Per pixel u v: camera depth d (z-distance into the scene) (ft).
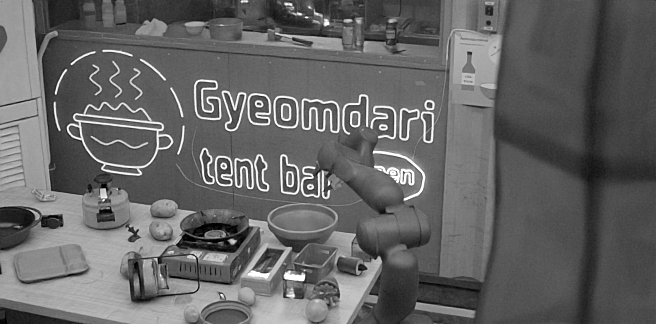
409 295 8.606
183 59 15.147
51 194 13.878
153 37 15.190
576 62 2.900
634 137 2.948
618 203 3.055
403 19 23.880
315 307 10.434
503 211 3.450
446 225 14.684
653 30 2.844
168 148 15.806
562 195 3.096
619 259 3.166
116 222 12.789
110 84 15.723
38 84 14.204
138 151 16.008
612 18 2.780
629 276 3.188
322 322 10.569
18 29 13.732
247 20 23.739
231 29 15.198
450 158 14.285
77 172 16.553
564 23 2.939
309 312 10.450
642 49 2.861
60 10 18.089
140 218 13.177
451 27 13.657
